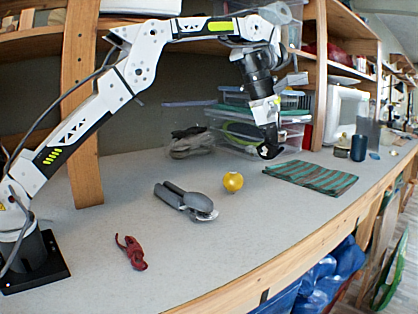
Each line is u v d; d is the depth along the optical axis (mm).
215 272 355
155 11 530
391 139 1231
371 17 2214
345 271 991
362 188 668
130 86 331
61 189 595
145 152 975
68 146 292
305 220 507
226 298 372
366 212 943
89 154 494
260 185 691
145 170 777
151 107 987
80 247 375
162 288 313
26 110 665
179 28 342
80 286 285
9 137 625
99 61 800
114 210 520
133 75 324
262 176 759
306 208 560
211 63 1105
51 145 274
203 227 480
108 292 287
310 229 472
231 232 466
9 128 632
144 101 961
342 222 617
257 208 562
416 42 2789
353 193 635
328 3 957
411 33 2472
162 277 336
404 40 2964
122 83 322
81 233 417
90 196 515
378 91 1501
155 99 988
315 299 835
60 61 702
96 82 315
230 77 1192
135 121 959
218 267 367
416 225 2060
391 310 1092
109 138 908
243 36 426
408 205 2541
